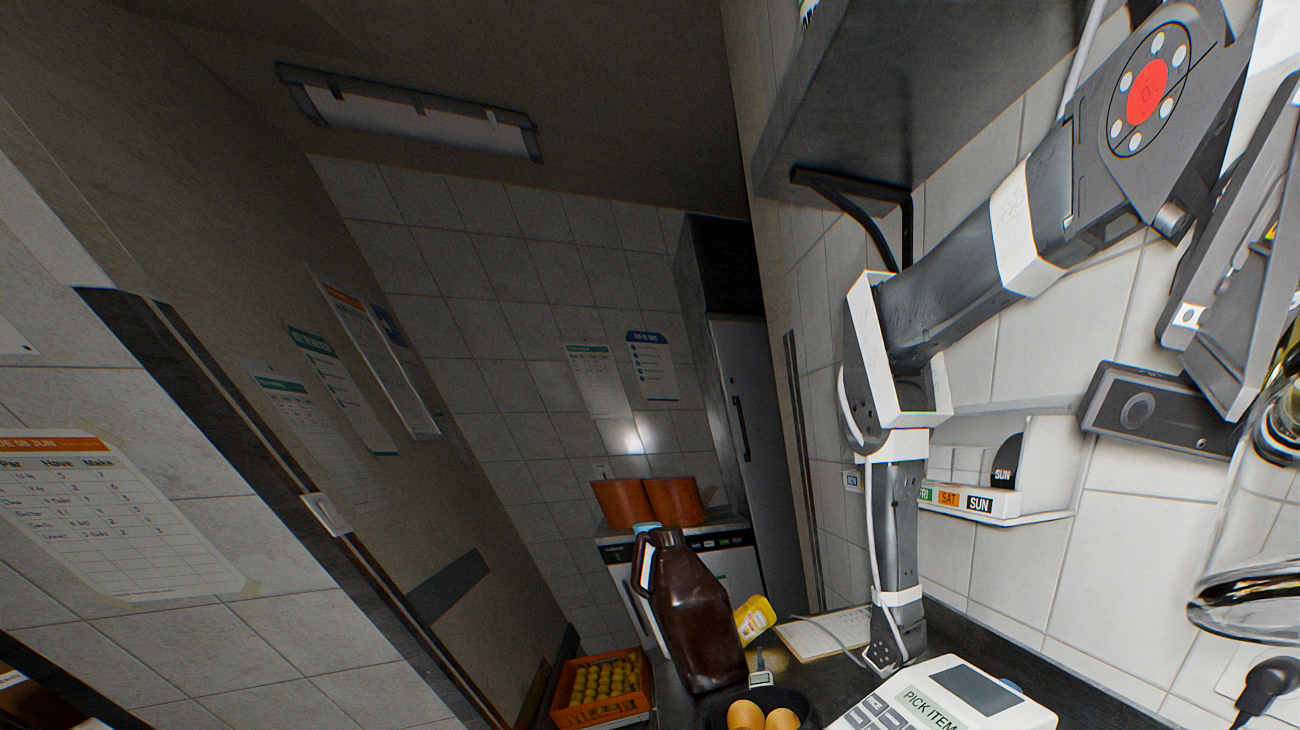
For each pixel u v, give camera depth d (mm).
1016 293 300
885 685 462
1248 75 177
